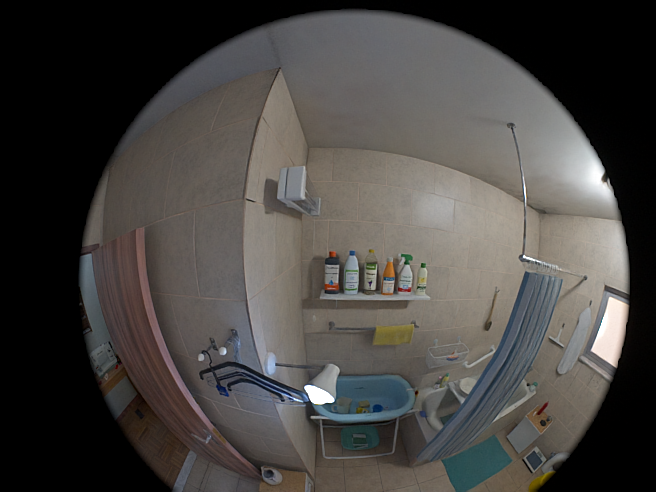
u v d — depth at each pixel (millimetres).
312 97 419
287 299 815
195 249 356
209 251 364
